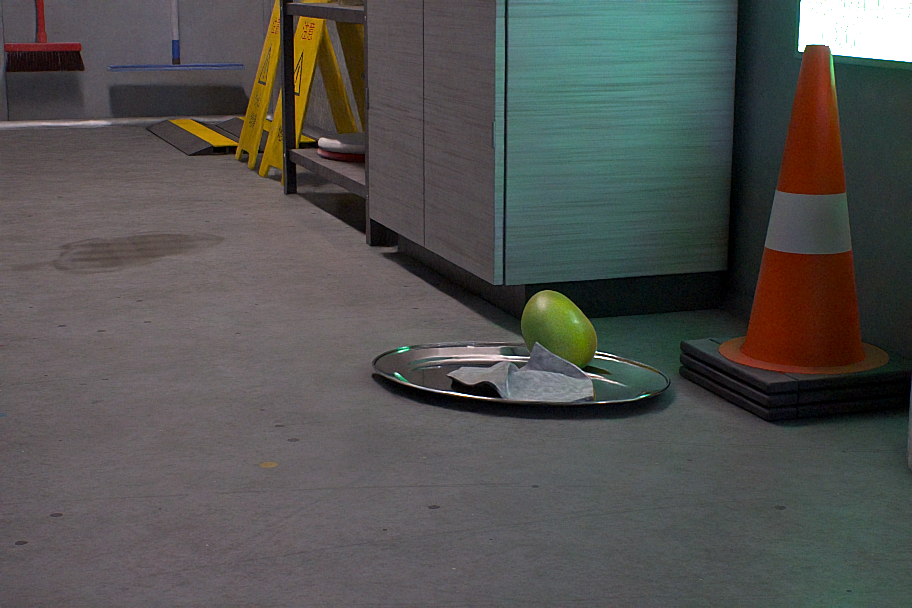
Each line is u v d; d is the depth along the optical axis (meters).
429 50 2.837
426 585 1.523
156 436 2.004
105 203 3.975
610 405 2.141
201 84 5.981
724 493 1.792
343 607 1.470
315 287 2.939
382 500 1.765
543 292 2.333
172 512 1.725
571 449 1.954
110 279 3.009
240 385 2.249
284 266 3.144
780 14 2.557
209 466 1.884
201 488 1.804
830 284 2.135
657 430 2.035
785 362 2.145
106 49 5.838
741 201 2.721
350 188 3.556
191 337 2.540
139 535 1.655
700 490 1.802
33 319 2.667
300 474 1.855
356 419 2.081
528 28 2.528
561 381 2.214
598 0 2.558
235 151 5.060
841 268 2.142
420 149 2.928
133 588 1.514
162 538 1.646
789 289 2.143
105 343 2.498
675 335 2.562
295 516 1.713
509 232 2.588
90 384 2.253
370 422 2.068
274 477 1.844
